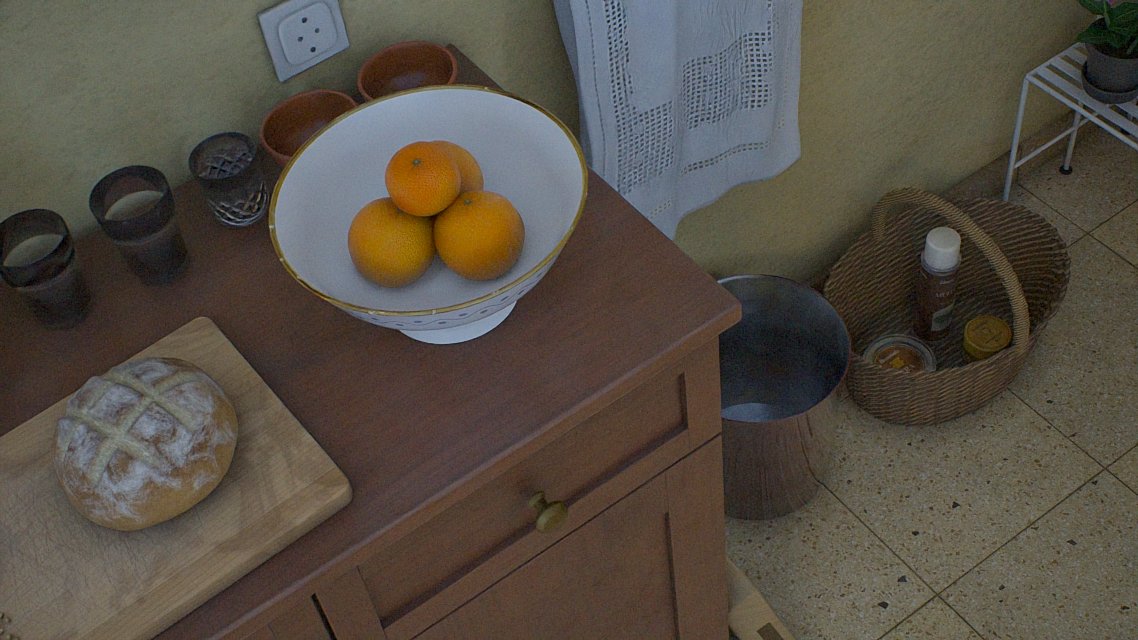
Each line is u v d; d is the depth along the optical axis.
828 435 2.021
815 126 2.053
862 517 2.105
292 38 1.413
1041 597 1.994
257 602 1.123
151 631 1.105
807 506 2.127
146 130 1.394
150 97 1.374
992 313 2.308
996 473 2.128
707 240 2.067
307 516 1.146
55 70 1.298
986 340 2.210
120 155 1.394
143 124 1.388
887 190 2.277
